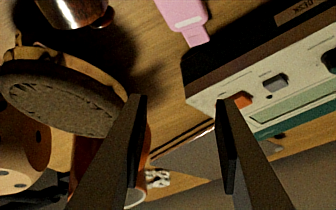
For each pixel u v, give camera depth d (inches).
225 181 3.65
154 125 18.92
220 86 13.26
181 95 17.04
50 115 12.65
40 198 28.62
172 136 20.05
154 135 19.75
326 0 11.76
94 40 13.61
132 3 12.42
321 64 12.87
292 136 21.62
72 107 12.34
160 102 17.31
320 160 23.55
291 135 21.50
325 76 13.48
